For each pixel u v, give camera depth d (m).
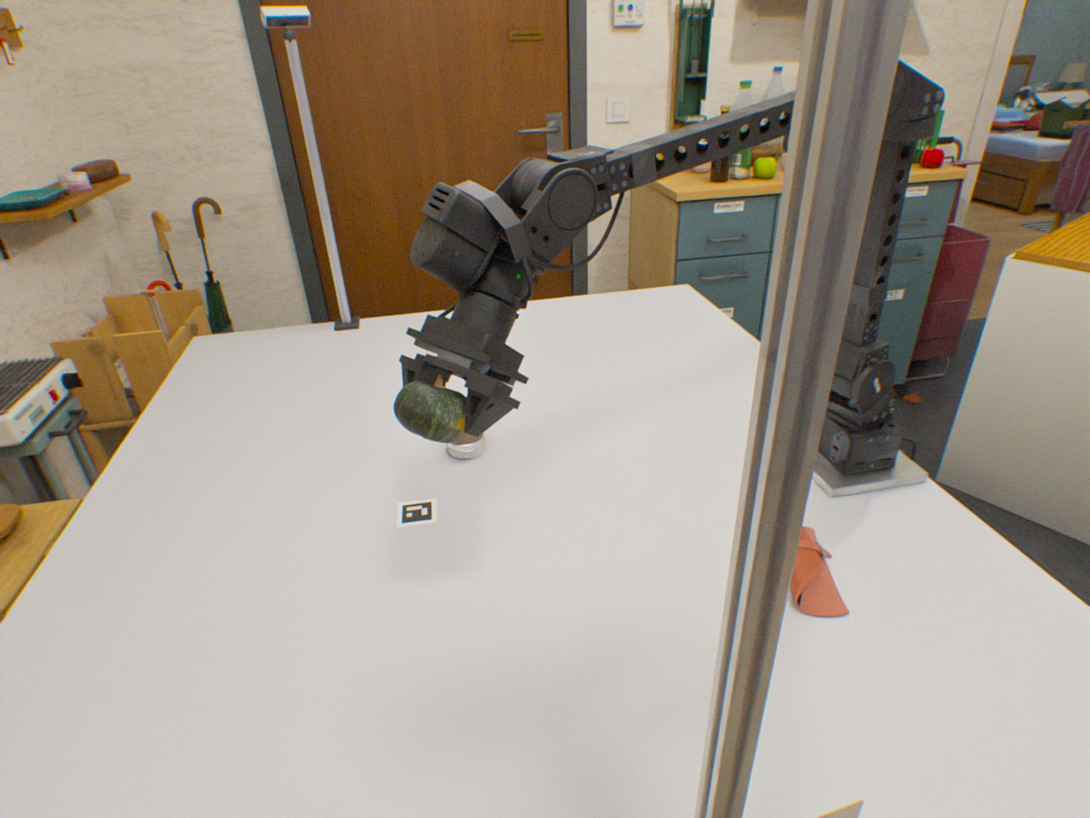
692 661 0.728
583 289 2.679
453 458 1.100
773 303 0.229
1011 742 0.633
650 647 0.746
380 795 0.610
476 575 0.857
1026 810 0.578
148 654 0.763
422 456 1.109
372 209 2.387
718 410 1.208
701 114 2.444
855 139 0.195
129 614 0.819
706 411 1.206
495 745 0.649
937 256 2.351
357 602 0.823
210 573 0.878
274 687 0.718
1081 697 0.672
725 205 2.107
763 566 0.274
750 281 2.257
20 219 1.539
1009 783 0.599
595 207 0.586
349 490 1.031
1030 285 1.785
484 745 0.650
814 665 0.717
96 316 2.040
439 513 0.973
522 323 1.612
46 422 1.446
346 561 0.889
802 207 0.205
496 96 2.283
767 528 0.263
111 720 0.689
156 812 0.604
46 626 0.806
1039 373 1.840
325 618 0.802
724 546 0.888
